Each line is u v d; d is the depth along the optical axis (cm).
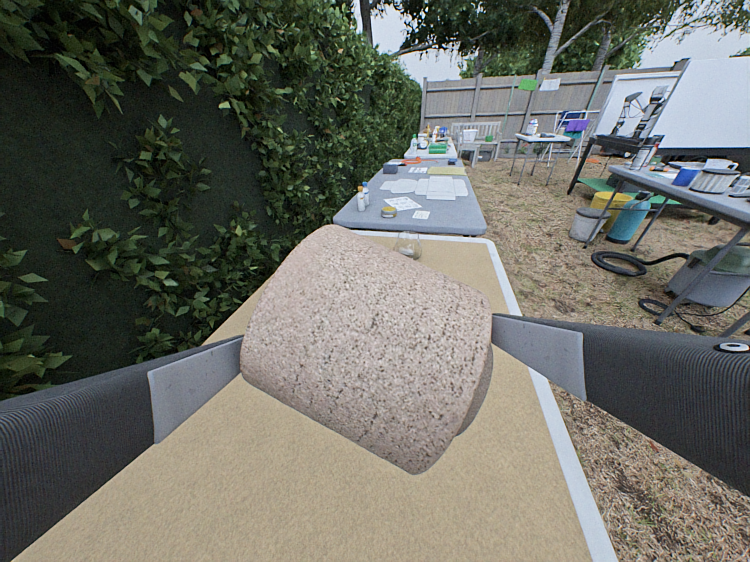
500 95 633.4
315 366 7.1
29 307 47.1
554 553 27.6
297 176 123.4
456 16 625.0
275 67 108.1
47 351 50.0
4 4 38.2
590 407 112.1
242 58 78.6
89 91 47.2
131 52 56.6
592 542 28.4
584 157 345.4
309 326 7.1
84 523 31.0
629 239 236.3
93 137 53.4
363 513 30.9
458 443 37.0
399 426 6.9
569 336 5.8
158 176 66.7
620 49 2151.3
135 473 35.2
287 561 27.8
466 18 644.8
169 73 66.8
